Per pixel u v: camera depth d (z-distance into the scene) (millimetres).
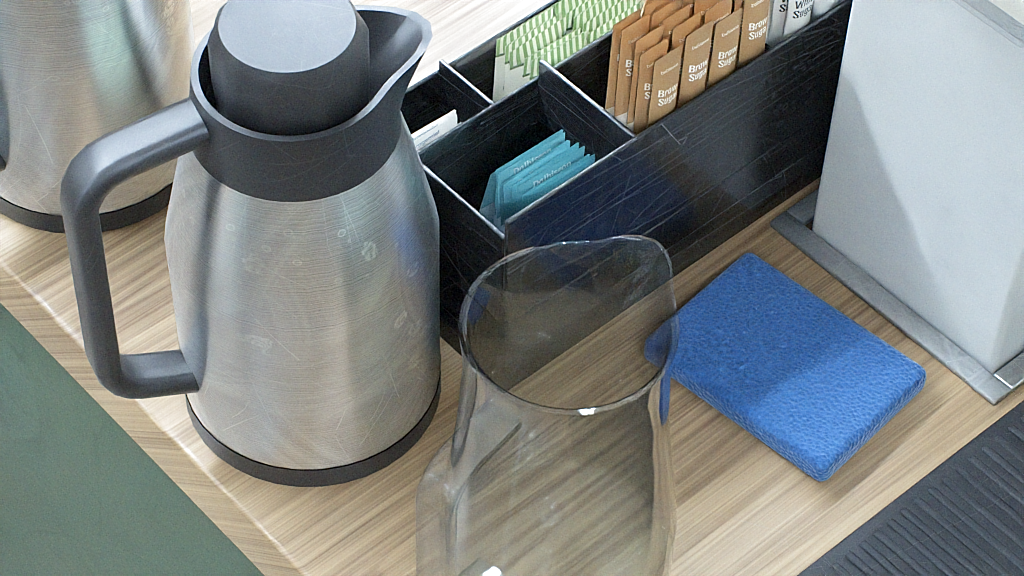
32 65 1127
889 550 1107
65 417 1306
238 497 1124
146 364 1096
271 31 972
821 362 1157
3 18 1113
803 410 1140
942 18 1063
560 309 1148
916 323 1188
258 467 1119
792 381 1150
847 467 1140
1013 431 1147
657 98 1100
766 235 1227
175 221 1044
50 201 1199
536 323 1140
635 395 1164
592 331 1184
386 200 1016
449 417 1154
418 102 1234
